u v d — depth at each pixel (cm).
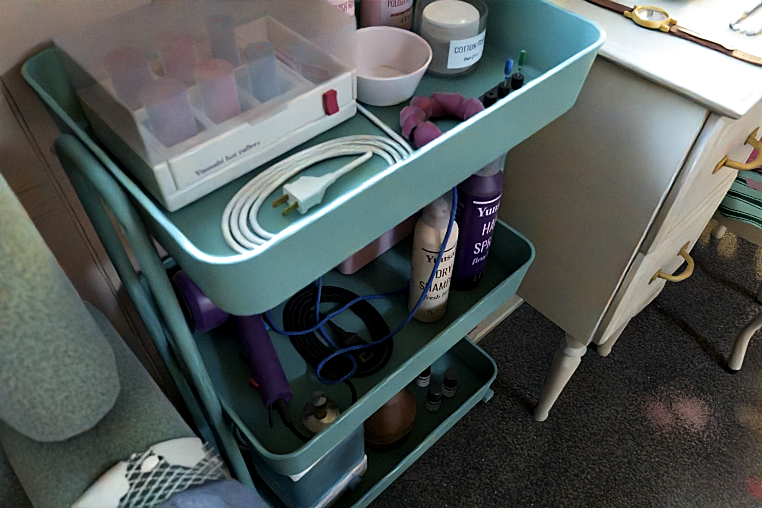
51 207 61.8
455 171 48.6
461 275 78.2
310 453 61.8
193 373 55.1
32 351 34.8
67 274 68.0
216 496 41.3
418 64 59.0
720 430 113.0
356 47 59.8
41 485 43.4
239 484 44.0
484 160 51.3
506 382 119.0
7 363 34.4
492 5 62.0
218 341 75.4
